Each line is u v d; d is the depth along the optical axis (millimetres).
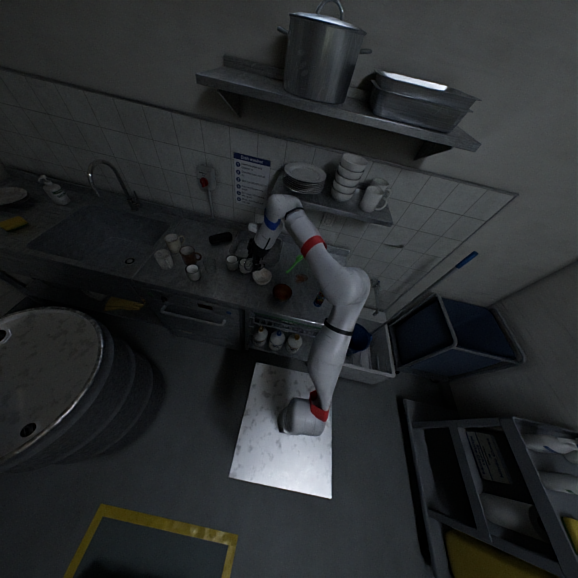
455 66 720
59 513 1119
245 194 1248
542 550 955
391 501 1356
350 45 583
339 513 1284
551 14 611
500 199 1016
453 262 1370
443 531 1192
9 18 833
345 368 1578
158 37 798
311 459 756
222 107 936
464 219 1125
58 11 792
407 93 614
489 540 918
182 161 1160
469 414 1584
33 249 1151
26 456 699
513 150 868
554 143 828
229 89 672
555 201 986
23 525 1078
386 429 1608
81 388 782
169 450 1342
